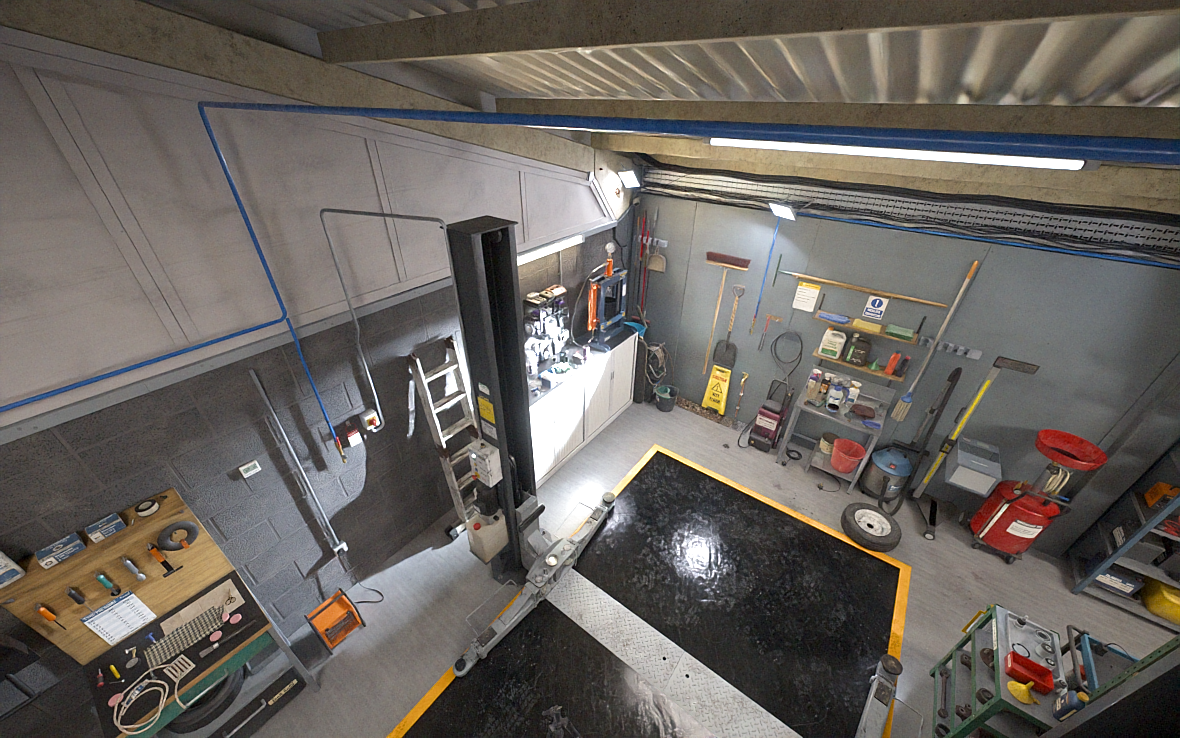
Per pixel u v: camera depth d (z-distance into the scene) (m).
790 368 4.645
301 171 2.274
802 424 4.842
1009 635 2.365
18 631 1.987
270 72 2.022
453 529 3.865
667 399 5.336
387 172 2.620
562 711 2.805
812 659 3.078
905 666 3.045
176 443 2.229
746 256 4.417
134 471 2.129
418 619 3.290
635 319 5.576
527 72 2.357
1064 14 0.775
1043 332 3.289
